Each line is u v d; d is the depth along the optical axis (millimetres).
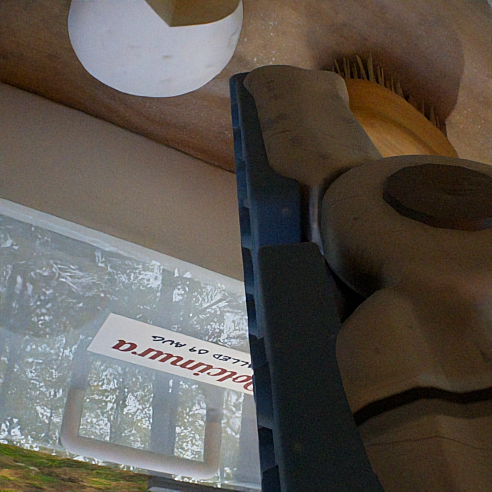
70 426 328
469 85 235
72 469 3975
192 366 308
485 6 199
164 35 177
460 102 244
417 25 211
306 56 228
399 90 232
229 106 253
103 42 180
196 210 260
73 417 332
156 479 3974
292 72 56
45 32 216
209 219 262
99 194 235
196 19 178
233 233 266
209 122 262
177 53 184
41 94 245
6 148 219
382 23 212
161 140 272
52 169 227
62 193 225
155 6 171
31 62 229
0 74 233
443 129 254
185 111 256
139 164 255
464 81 234
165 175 260
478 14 203
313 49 225
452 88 238
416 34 215
